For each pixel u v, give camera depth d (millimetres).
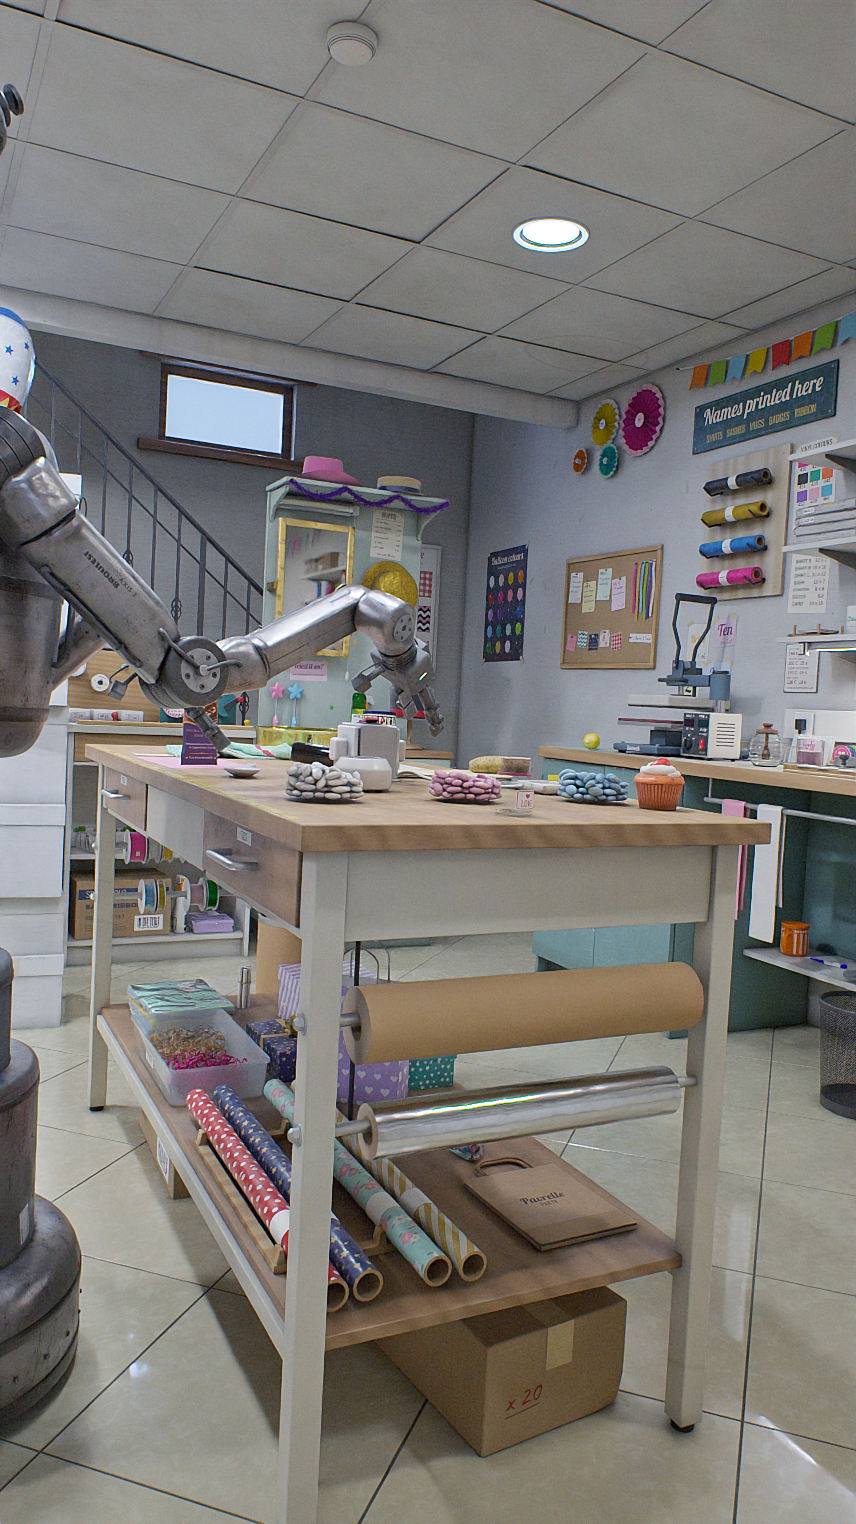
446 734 6124
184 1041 2350
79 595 1428
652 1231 1637
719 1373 1720
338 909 1271
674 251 3396
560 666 5184
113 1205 2174
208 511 5444
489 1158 1871
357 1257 1413
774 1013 3676
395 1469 1468
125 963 4083
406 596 4694
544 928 1412
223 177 3059
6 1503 1371
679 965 1517
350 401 5736
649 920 1487
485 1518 1387
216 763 2095
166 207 3268
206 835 1711
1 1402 1471
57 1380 1573
